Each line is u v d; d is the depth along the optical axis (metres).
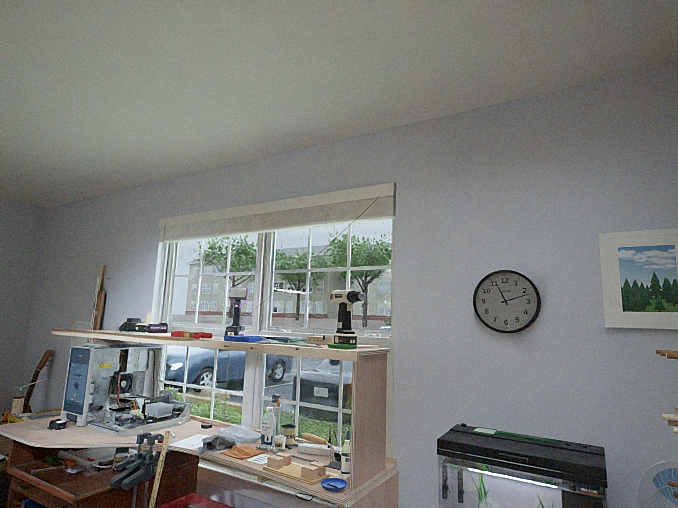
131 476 1.873
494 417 1.685
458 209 1.898
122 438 2.066
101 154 2.634
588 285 1.587
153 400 2.454
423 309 1.910
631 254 1.516
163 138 2.365
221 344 1.954
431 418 1.815
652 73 1.587
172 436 2.129
